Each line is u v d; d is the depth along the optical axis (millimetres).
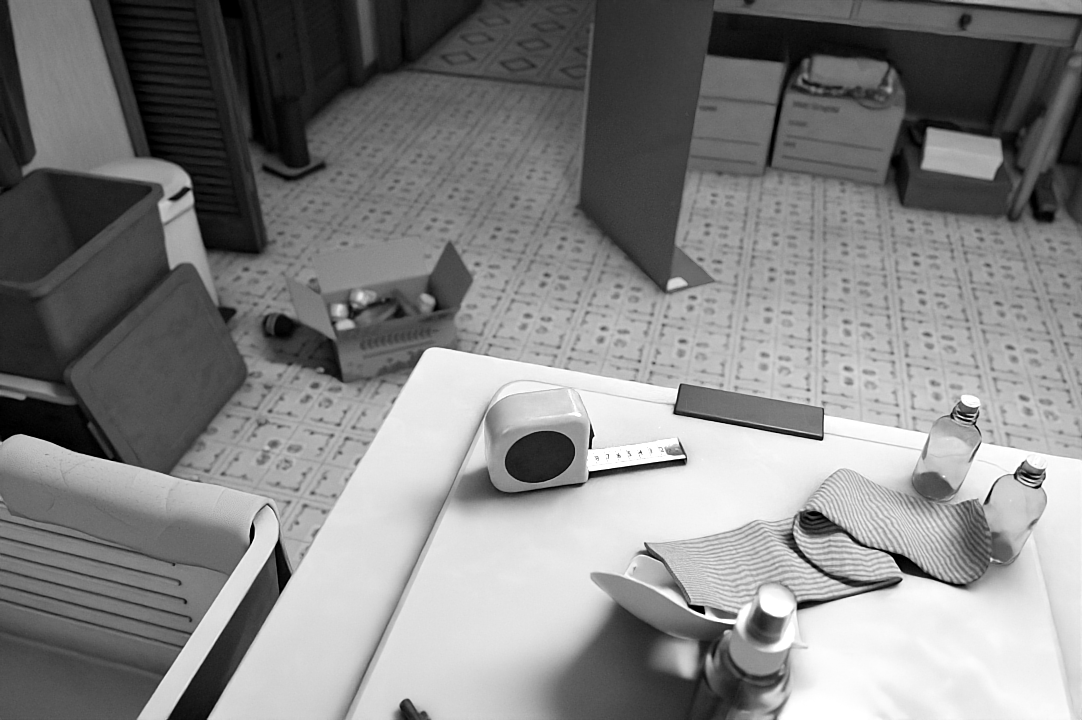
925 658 630
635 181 2678
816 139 3238
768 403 839
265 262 2756
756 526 711
